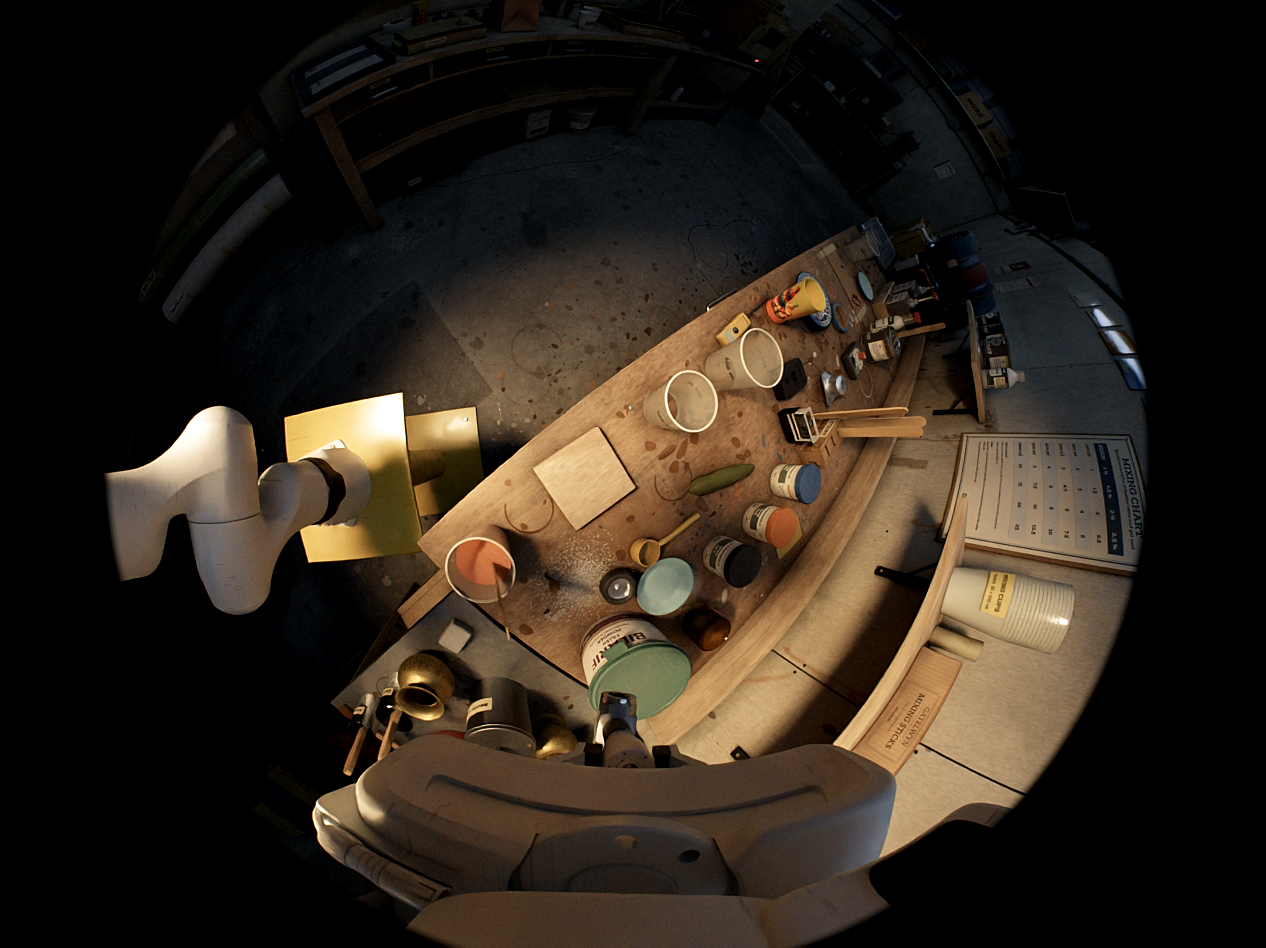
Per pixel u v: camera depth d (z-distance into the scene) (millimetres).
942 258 632
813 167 2245
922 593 377
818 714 349
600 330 1380
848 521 630
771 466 613
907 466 638
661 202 1476
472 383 1183
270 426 778
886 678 215
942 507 463
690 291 1556
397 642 431
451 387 1150
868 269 856
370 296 959
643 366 497
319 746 438
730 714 463
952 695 189
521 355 1255
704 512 551
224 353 573
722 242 1644
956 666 170
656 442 510
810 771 60
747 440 584
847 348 725
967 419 533
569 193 1272
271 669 649
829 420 620
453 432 1152
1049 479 214
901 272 852
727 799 56
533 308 1260
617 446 486
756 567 494
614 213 1373
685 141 1538
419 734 424
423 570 1116
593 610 480
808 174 2168
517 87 703
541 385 1294
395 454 489
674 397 519
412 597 863
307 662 793
